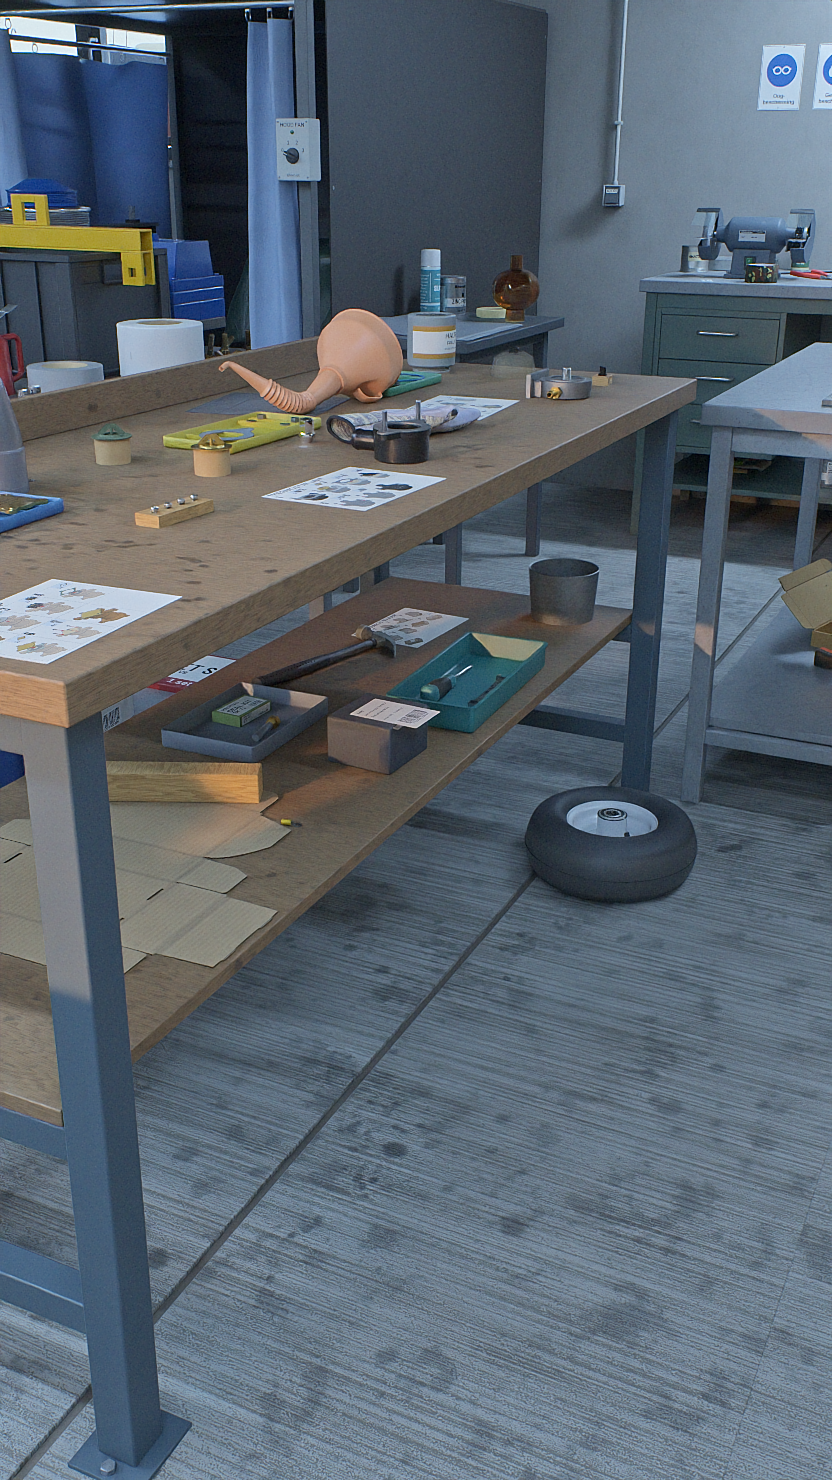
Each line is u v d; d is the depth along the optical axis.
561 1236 1.820
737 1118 2.046
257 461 1.933
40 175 5.471
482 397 2.462
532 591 2.780
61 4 5.179
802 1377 1.615
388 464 1.920
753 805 3.037
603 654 3.959
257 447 2.026
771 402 2.738
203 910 1.704
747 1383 1.607
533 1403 1.578
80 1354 1.639
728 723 2.988
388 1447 1.524
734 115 5.251
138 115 5.850
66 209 2.980
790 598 3.440
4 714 1.158
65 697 1.122
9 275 2.563
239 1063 2.162
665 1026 2.261
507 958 2.449
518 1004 2.317
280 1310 1.702
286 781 2.065
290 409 2.256
